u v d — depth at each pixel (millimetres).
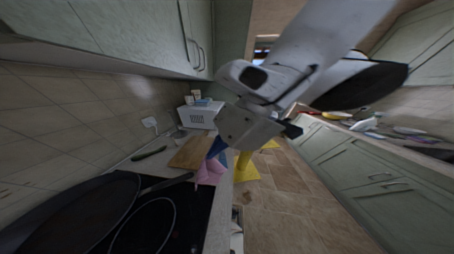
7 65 198
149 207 277
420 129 779
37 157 244
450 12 603
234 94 963
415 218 516
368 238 672
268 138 124
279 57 92
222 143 163
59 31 107
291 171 1195
